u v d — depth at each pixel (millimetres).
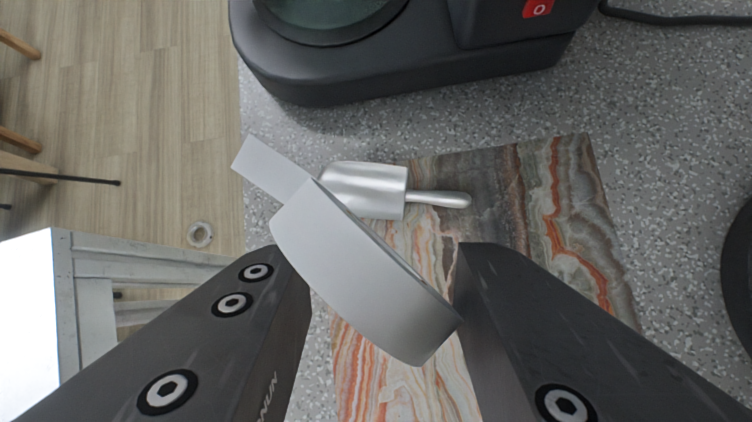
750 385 223
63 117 1431
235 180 1291
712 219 246
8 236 1345
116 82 1439
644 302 239
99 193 1341
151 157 1349
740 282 221
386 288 70
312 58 258
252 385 57
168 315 70
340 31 257
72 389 54
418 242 264
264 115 300
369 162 282
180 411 50
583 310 70
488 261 87
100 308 297
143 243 365
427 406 240
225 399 52
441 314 75
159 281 386
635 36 279
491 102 281
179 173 1322
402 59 250
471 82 286
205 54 1420
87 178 1234
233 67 1393
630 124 265
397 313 71
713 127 258
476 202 265
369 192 274
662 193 253
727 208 246
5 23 1569
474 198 266
